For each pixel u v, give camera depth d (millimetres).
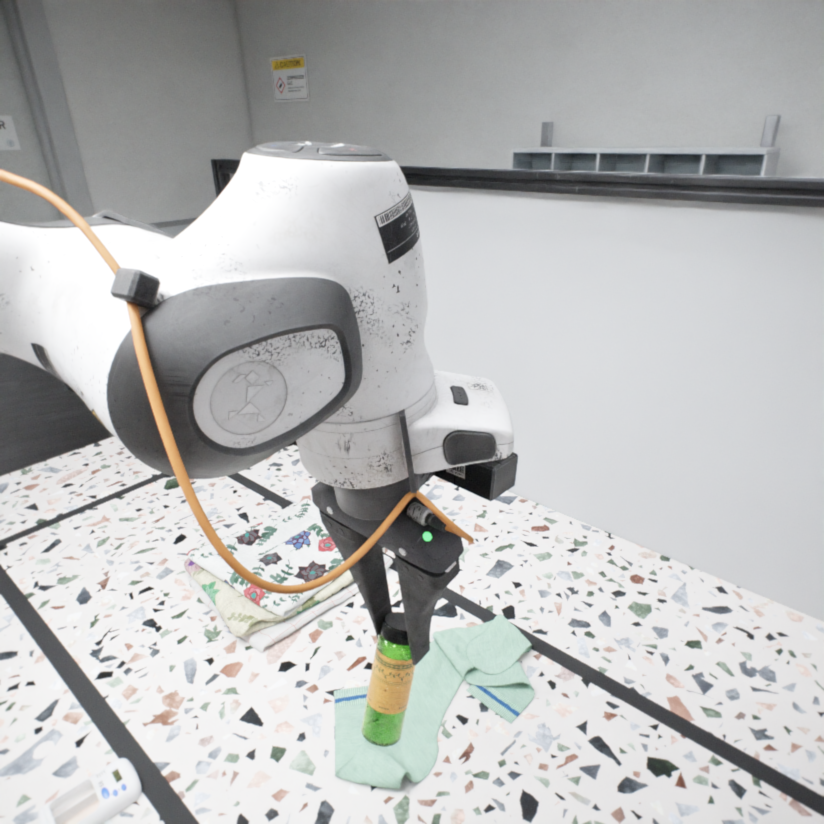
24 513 1217
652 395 978
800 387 834
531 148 1562
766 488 909
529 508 1198
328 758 734
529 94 1725
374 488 370
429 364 350
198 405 241
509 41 1713
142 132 2238
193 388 235
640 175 852
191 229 264
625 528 1096
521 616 937
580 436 1094
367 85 2085
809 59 1306
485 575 1023
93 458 1414
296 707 798
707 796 687
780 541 922
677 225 869
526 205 1014
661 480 1018
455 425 345
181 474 225
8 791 709
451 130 1928
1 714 801
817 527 880
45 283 295
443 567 380
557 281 1022
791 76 1335
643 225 900
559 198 972
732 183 781
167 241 298
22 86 1993
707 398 922
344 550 453
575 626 917
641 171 1496
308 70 2237
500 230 1063
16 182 235
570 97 1653
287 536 1086
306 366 264
